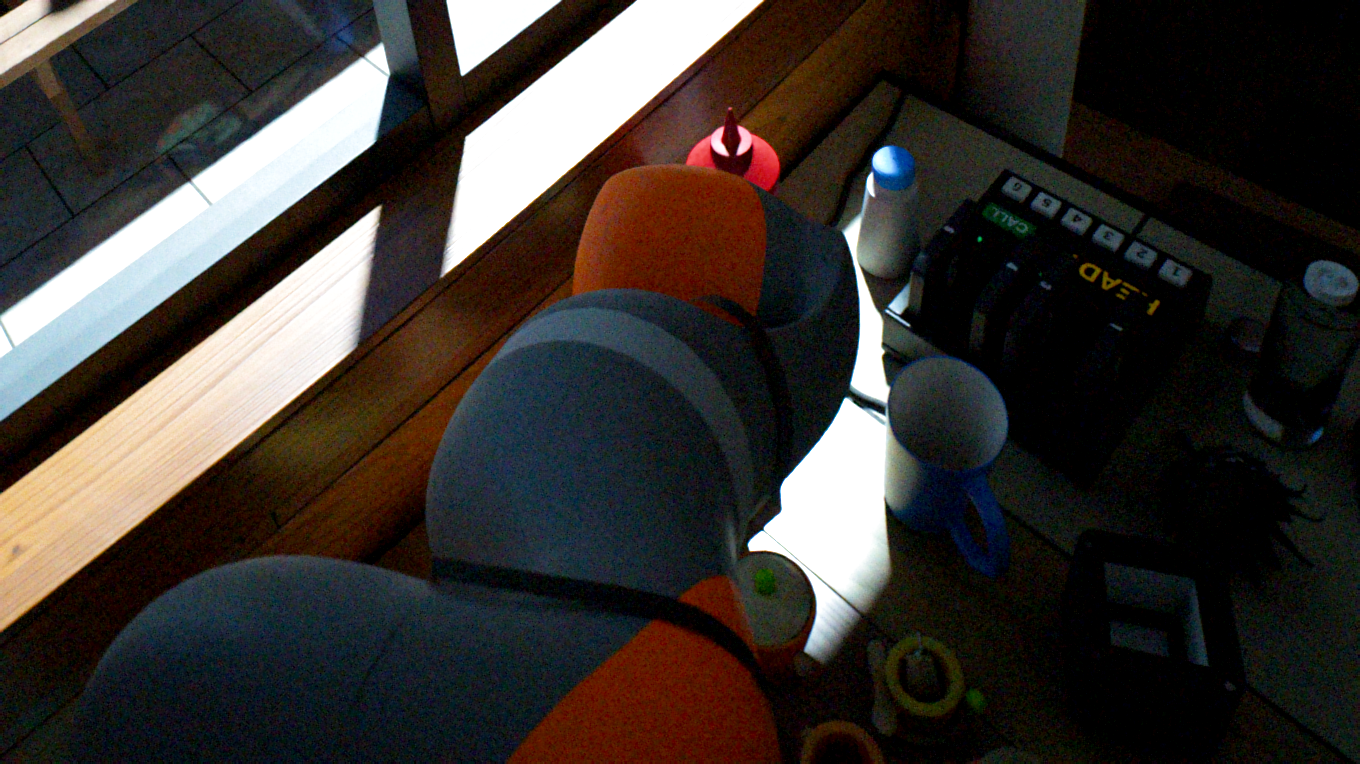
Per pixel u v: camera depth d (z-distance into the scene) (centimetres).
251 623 31.8
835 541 86.2
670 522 37.5
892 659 74.7
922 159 113.4
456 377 95.9
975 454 83.7
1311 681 69.8
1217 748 66.7
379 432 91.8
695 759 28.4
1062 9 112.0
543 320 50.8
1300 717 68.6
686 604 33.6
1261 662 71.3
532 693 29.2
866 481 89.3
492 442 44.2
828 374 54.6
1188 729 66.1
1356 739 67.1
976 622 78.4
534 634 31.5
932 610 80.0
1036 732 71.9
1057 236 95.9
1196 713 65.0
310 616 31.7
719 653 32.4
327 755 28.1
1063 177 106.7
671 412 43.8
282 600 32.5
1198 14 205.2
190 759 29.5
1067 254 87.4
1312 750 67.2
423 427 95.1
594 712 28.9
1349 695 68.8
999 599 79.2
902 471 80.9
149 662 32.1
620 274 60.4
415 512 98.4
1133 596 72.1
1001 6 114.8
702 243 60.1
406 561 94.7
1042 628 76.8
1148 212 100.8
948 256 92.3
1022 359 85.8
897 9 123.7
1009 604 78.7
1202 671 64.7
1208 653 65.4
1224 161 227.4
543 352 47.0
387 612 31.8
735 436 46.3
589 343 46.8
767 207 62.4
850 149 117.1
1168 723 66.5
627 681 30.2
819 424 54.2
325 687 29.5
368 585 33.3
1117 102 188.0
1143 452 84.2
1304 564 75.0
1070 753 70.4
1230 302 91.6
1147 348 85.5
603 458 40.5
